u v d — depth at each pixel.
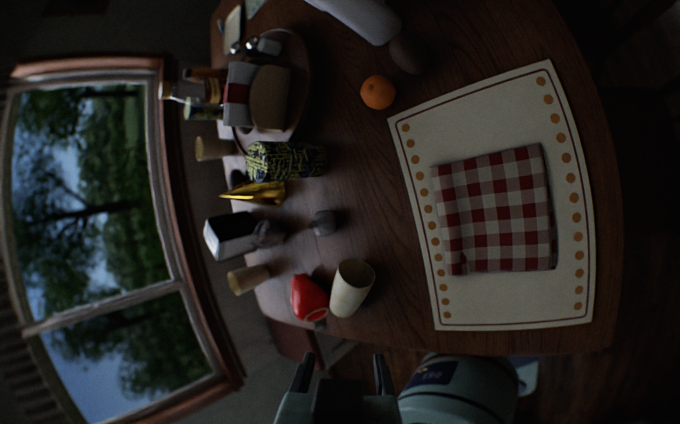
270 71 0.429
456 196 0.335
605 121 0.173
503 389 0.392
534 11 0.190
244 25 0.626
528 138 0.255
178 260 1.246
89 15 0.674
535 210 0.262
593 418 0.511
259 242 0.576
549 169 0.243
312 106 0.501
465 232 0.337
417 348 0.437
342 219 0.506
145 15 1.012
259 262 0.769
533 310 0.279
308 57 0.428
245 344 1.346
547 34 0.192
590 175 0.205
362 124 0.432
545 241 0.257
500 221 0.300
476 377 0.430
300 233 0.602
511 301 0.303
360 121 0.433
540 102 0.231
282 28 0.452
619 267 0.182
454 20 0.276
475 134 0.305
